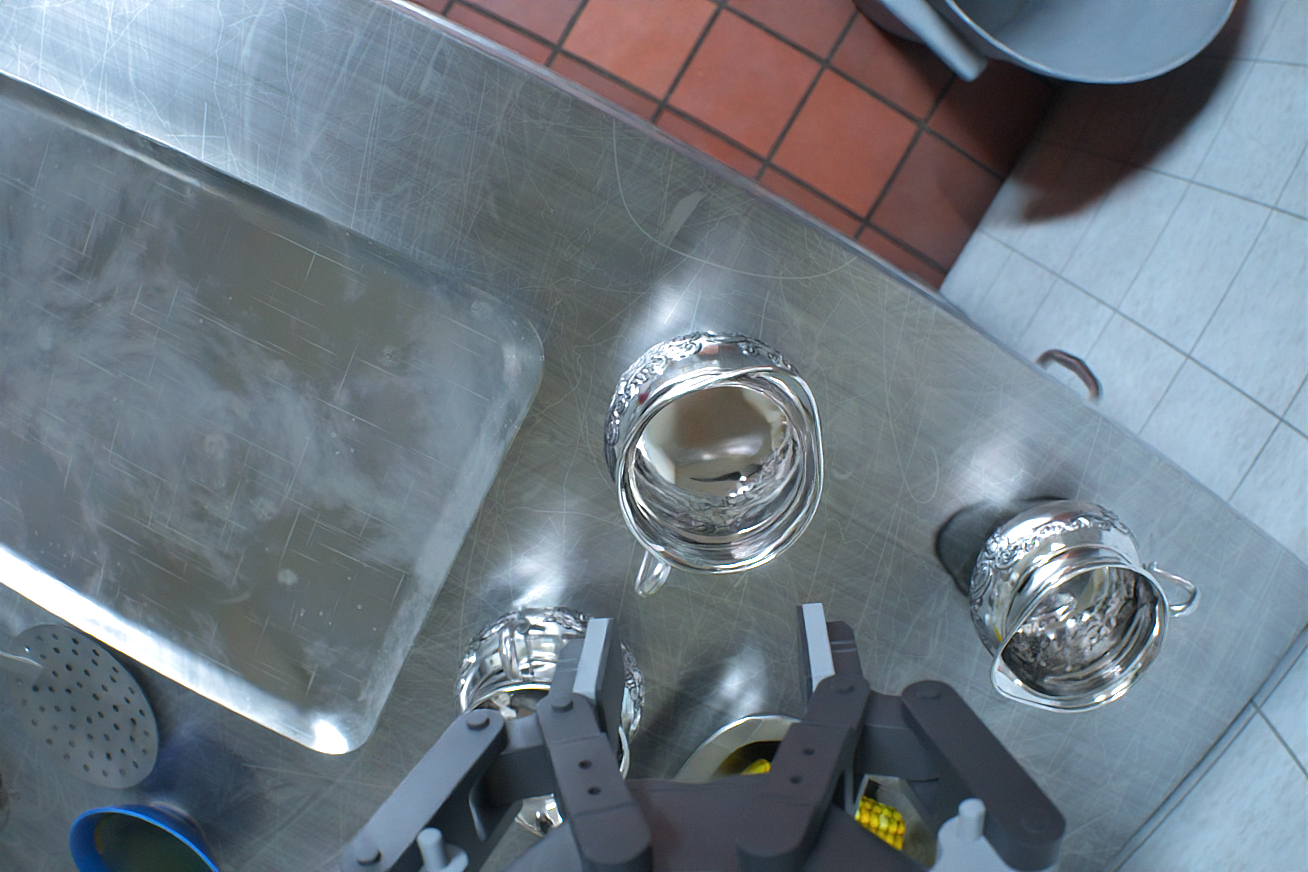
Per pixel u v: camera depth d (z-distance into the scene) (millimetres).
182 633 485
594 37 1215
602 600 477
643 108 1248
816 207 1292
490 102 395
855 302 424
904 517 460
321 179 406
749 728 455
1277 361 624
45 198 402
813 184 1281
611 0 1197
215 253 414
